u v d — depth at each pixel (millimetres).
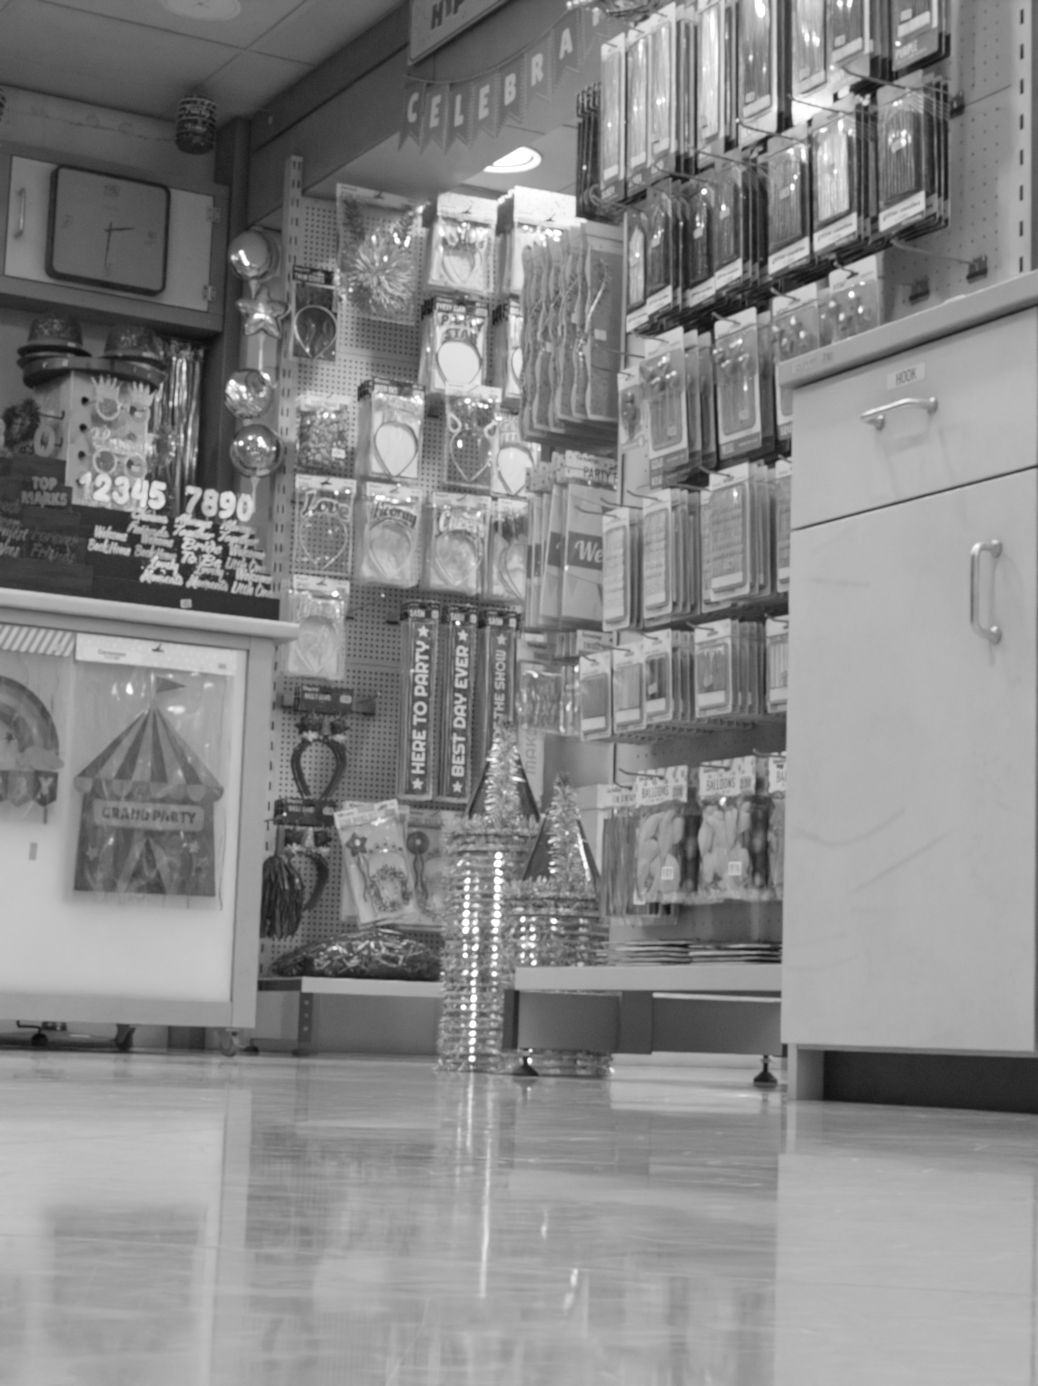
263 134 6666
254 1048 6130
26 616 4956
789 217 3648
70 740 4995
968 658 2754
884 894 2843
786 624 3561
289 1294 622
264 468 6258
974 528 2767
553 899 4125
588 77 5591
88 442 6132
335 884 6256
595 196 3980
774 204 3683
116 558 5188
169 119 6821
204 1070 3553
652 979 3610
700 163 3909
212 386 6729
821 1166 1367
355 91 6193
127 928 5013
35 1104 1918
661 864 3747
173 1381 464
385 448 6206
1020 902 2641
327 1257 726
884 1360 530
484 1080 3531
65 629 4999
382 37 6066
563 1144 1536
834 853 2932
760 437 3688
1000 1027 2649
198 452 6771
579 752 6352
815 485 3036
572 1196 1040
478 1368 496
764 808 3582
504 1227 861
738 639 3609
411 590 6428
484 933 4302
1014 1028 2630
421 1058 6088
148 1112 1834
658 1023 4088
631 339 4223
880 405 2938
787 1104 2731
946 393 2833
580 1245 798
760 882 3565
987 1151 1641
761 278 3765
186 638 5121
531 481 4333
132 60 6410
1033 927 2620
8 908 4896
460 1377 483
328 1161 1248
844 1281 705
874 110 3559
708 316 3920
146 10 6090
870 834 2876
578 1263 734
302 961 5988
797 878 2990
